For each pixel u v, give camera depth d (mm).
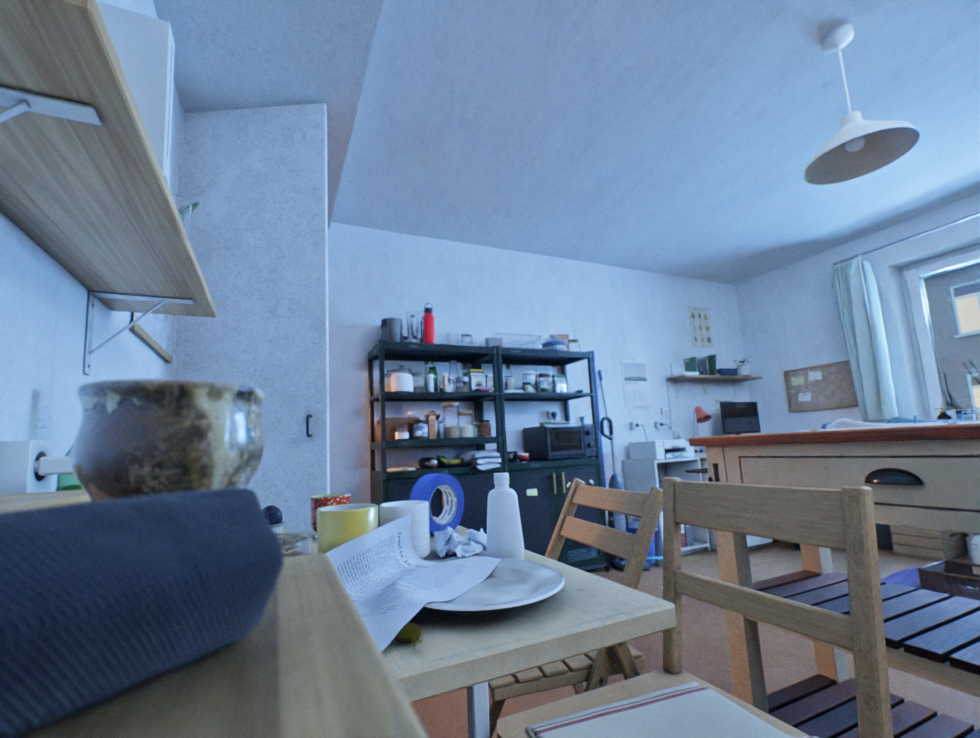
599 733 704
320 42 1434
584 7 1636
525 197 2869
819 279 4015
